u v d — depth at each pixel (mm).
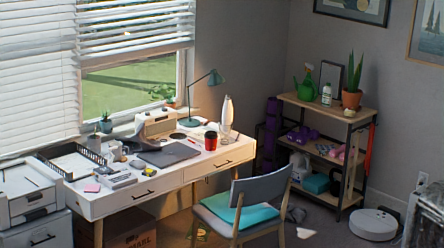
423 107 4130
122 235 3647
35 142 3500
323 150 4449
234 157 3821
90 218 3133
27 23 3244
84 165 3454
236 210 3318
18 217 3046
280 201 4710
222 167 3766
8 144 3370
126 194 3263
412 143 4253
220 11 4223
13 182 3145
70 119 3621
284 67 4919
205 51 4233
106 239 3570
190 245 4088
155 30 3918
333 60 4573
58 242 3225
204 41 4198
